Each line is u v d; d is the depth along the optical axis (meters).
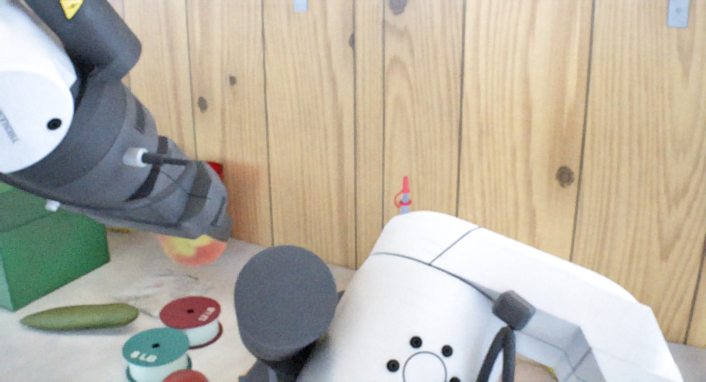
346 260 0.990
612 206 0.758
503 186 0.827
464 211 0.865
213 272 0.970
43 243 0.870
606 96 0.732
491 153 0.825
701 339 0.734
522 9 0.759
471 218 0.862
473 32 0.798
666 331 0.756
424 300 0.202
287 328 0.191
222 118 1.052
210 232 0.468
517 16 0.764
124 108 0.352
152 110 1.137
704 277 0.717
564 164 0.778
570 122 0.762
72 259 0.924
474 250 0.209
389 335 0.198
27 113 0.264
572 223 0.790
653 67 0.696
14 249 0.823
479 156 0.835
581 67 0.739
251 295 0.193
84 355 0.737
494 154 0.823
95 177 0.344
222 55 1.020
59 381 0.682
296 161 0.993
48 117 0.273
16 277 0.829
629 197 0.745
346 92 0.916
